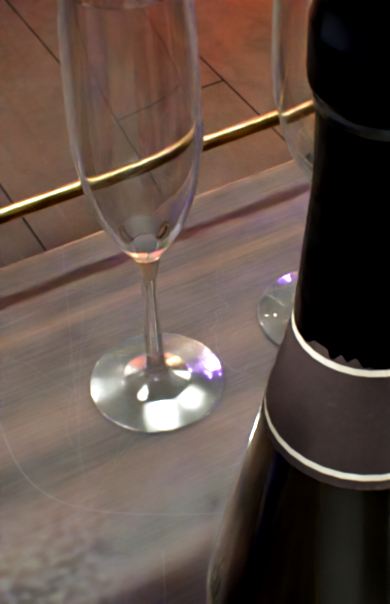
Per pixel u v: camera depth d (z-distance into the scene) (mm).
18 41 1170
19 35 1178
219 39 1160
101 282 645
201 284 641
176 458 559
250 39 1158
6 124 1073
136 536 529
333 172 250
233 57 1137
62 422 577
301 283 281
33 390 592
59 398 587
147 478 551
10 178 1018
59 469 557
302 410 295
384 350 275
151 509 539
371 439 290
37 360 606
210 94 1095
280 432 305
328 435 293
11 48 1162
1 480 553
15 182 1014
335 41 226
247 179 703
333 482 299
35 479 553
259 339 611
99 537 529
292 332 292
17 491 548
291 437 301
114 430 572
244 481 548
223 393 586
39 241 959
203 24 1180
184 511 537
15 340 617
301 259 280
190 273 648
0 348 613
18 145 1051
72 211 984
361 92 229
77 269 653
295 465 304
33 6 1216
